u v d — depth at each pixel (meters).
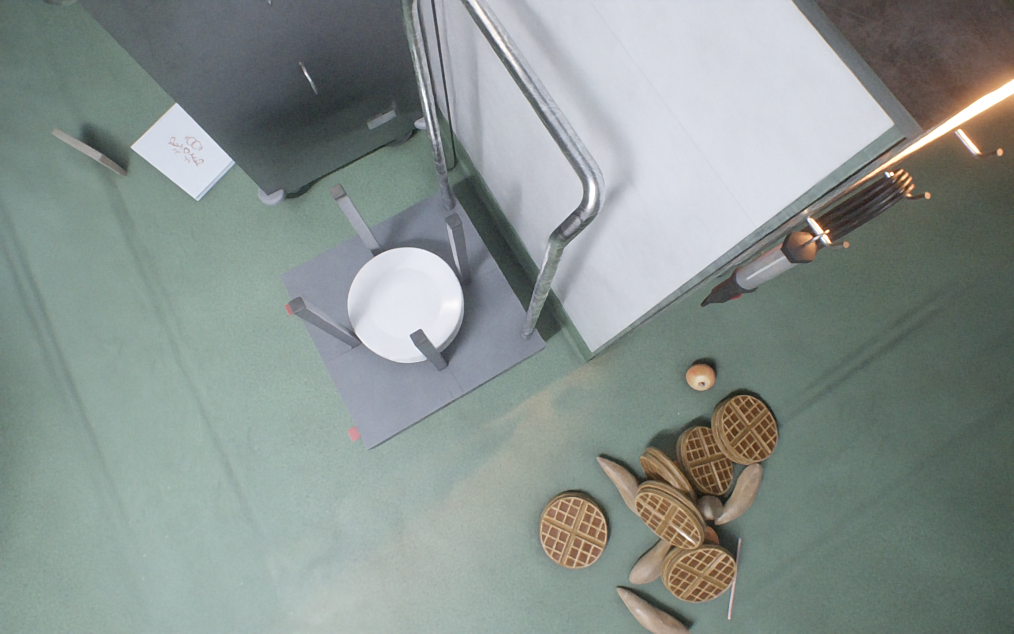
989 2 0.344
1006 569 1.372
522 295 1.536
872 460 1.433
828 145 0.396
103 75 1.700
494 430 1.449
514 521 1.396
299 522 1.395
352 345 1.285
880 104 0.339
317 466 1.427
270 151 1.286
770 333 1.512
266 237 1.576
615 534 1.389
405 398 1.277
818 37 0.359
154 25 0.870
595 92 0.672
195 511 1.401
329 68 1.151
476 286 1.341
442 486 1.416
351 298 1.243
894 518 1.399
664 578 1.313
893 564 1.374
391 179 1.619
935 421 1.457
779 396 1.471
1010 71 0.332
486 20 0.620
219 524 1.394
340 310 1.327
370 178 1.620
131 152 1.638
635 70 0.570
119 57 1.715
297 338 1.507
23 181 1.616
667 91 0.538
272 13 0.963
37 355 1.494
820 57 0.365
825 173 0.411
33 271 1.551
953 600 1.355
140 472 1.423
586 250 1.016
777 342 1.506
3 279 1.545
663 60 0.519
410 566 1.371
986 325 1.518
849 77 0.353
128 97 1.682
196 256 1.562
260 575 1.366
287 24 1.000
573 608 1.349
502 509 1.403
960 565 1.374
